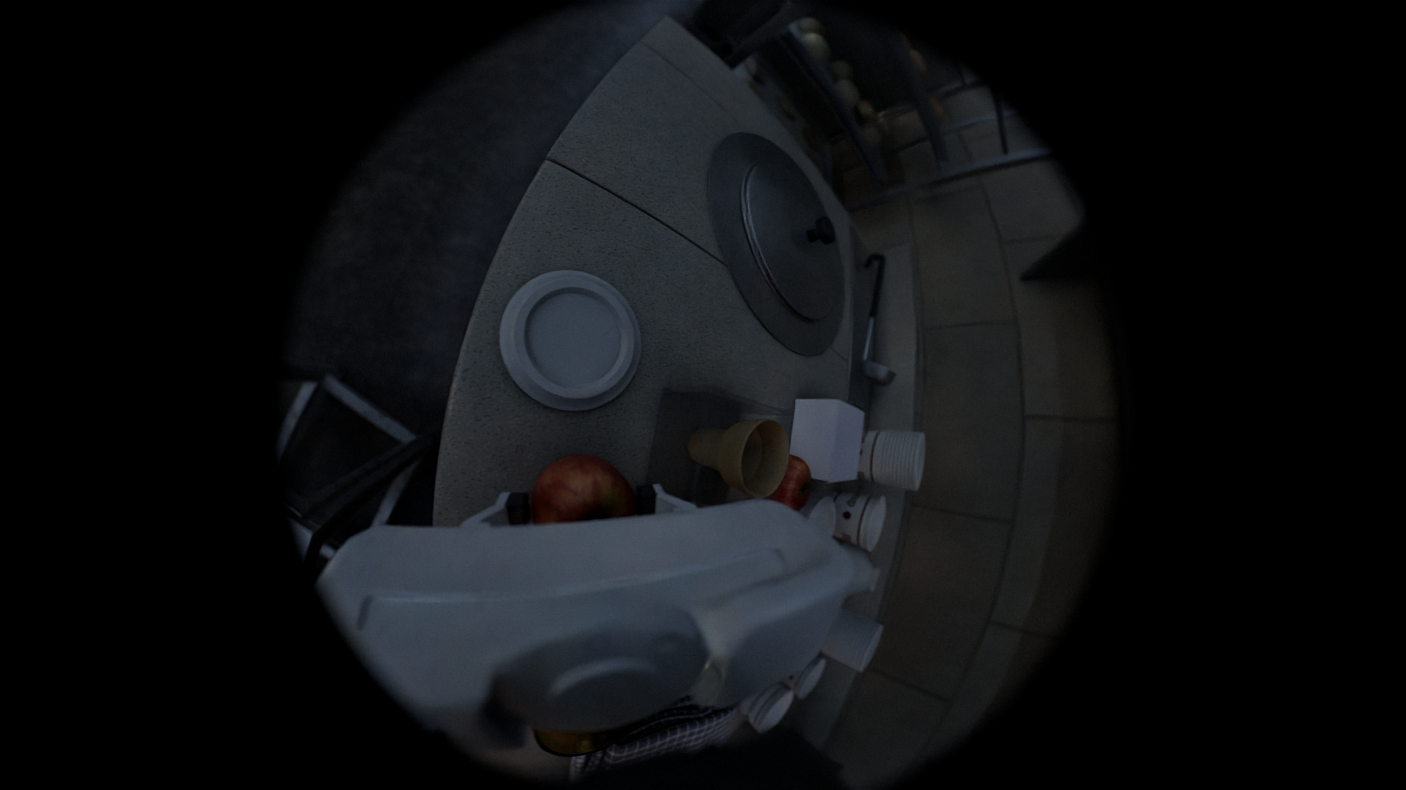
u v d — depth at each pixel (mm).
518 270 153
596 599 72
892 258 597
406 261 590
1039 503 313
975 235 452
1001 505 365
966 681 297
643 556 92
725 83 271
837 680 468
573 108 862
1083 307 279
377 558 56
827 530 373
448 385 719
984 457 407
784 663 73
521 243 152
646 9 965
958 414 460
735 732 326
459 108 567
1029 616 265
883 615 468
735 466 181
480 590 61
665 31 199
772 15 399
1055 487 297
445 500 129
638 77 189
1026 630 259
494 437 149
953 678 317
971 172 390
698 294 253
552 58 731
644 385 220
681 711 196
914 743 299
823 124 746
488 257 767
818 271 369
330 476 459
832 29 401
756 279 304
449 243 673
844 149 771
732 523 119
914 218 572
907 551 476
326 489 175
